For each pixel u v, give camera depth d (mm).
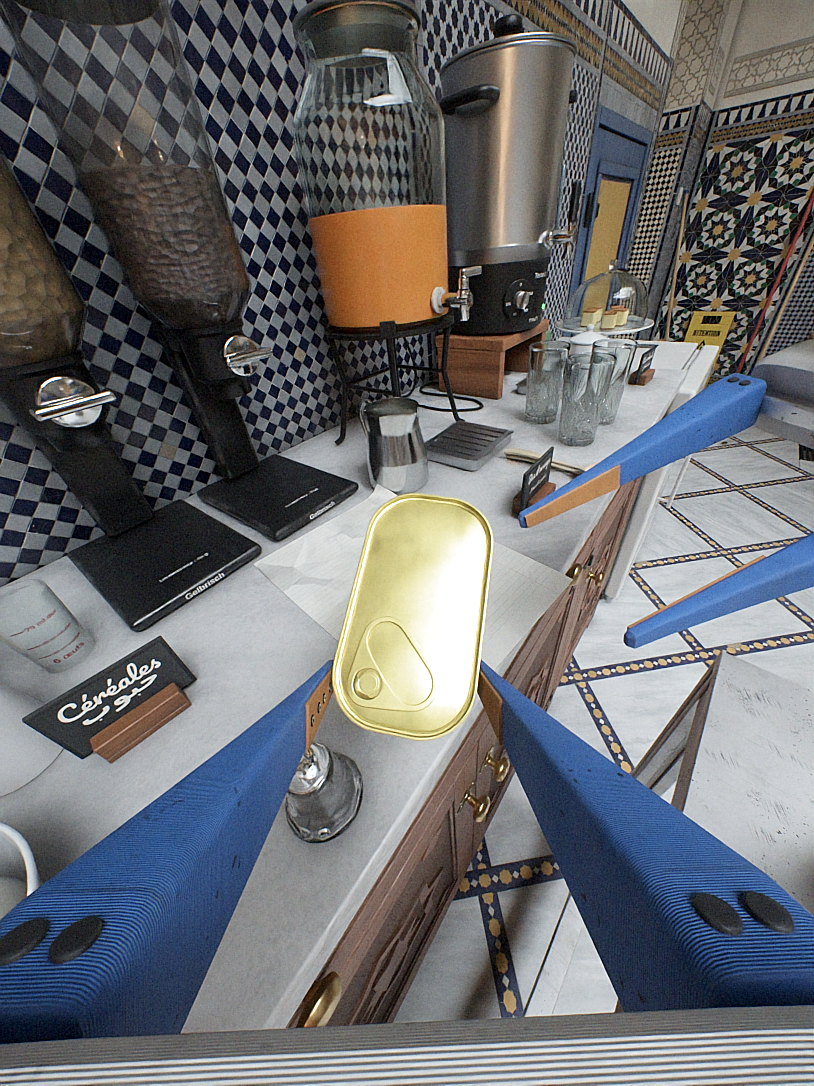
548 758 80
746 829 307
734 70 2274
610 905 55
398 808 238
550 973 665
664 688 1193
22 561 458
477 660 144
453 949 789
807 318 2625
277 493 536
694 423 176
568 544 425
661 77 1549
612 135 1381
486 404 806
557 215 721
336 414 772
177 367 474
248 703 303
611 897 55
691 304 2948
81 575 452
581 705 1172
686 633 1344
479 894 852
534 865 884
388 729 139
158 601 380
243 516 497
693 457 2327
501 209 651
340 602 382
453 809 484
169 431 539
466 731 292
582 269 1560
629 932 50
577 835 65
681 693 1176
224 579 425
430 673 144
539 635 567
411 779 250
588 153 1264
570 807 68
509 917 819
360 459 642
